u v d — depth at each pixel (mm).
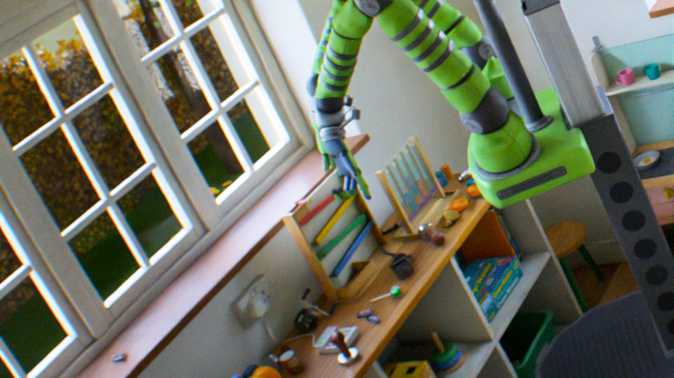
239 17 3095
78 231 2371
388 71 3406
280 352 2503
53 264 2245
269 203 2906
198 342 2391
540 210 3961
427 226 2899
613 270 3893
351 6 2193
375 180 3218
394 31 2201
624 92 3555
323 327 2635
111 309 2399
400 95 3440
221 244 2727
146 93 2663
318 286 2860
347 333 2532
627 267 3875
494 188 2416
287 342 2621
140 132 2635
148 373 2216
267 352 2605
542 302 3466
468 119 2335
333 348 2468
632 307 3116
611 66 3524
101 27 2559
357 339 2508
